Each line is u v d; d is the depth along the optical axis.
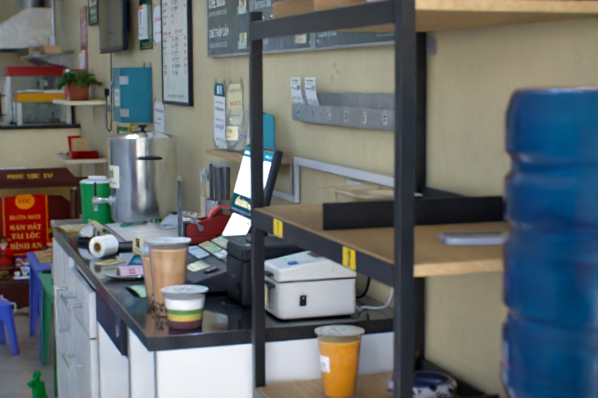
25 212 7.245
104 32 5.690
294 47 2.982
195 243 3.394
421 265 1.507
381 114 2.397
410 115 1.477
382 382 2.231
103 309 2.801
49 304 5.536
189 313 2.251
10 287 6.844
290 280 2.320
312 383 2.227
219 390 2.251
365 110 2.483
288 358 2.289
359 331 2.132
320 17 1.748
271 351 2.276
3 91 8.051
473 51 2.052
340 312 2.361
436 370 2.224
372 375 2.284
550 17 1.673
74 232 3.678
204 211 3.668
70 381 3.492
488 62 1.999
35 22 8.488
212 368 2.241
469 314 2.112
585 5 1.541
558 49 1.775
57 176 6.838
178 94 4.383
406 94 1.472
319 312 2.346
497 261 1.542
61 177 6.846
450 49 2.142
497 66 1.968
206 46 3.889
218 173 3.547
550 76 1.802
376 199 1.965
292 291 2.323
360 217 1.859
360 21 1.589
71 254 3.335
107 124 6.226
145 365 2.516
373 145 2.533
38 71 7.772
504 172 1.961
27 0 9.079
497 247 1.650
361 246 1.668
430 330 2.282
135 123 5.392
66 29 7.830
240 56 3.561
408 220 1.492
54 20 8.522
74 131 7.306
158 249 2.356
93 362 3.006
